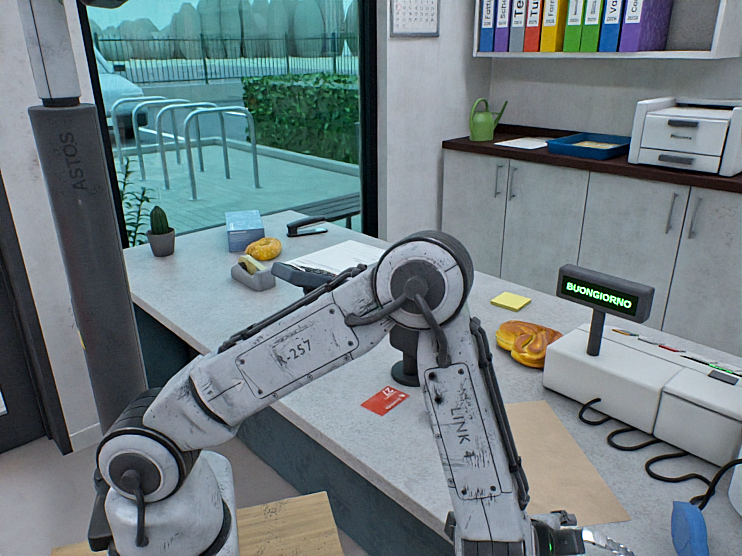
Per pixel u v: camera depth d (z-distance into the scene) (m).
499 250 2.854
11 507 1.818
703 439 0.889
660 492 0.843
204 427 0.462
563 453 0.925
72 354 1.968
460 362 0.406
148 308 1.485
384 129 2.709
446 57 2.840
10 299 1.908
